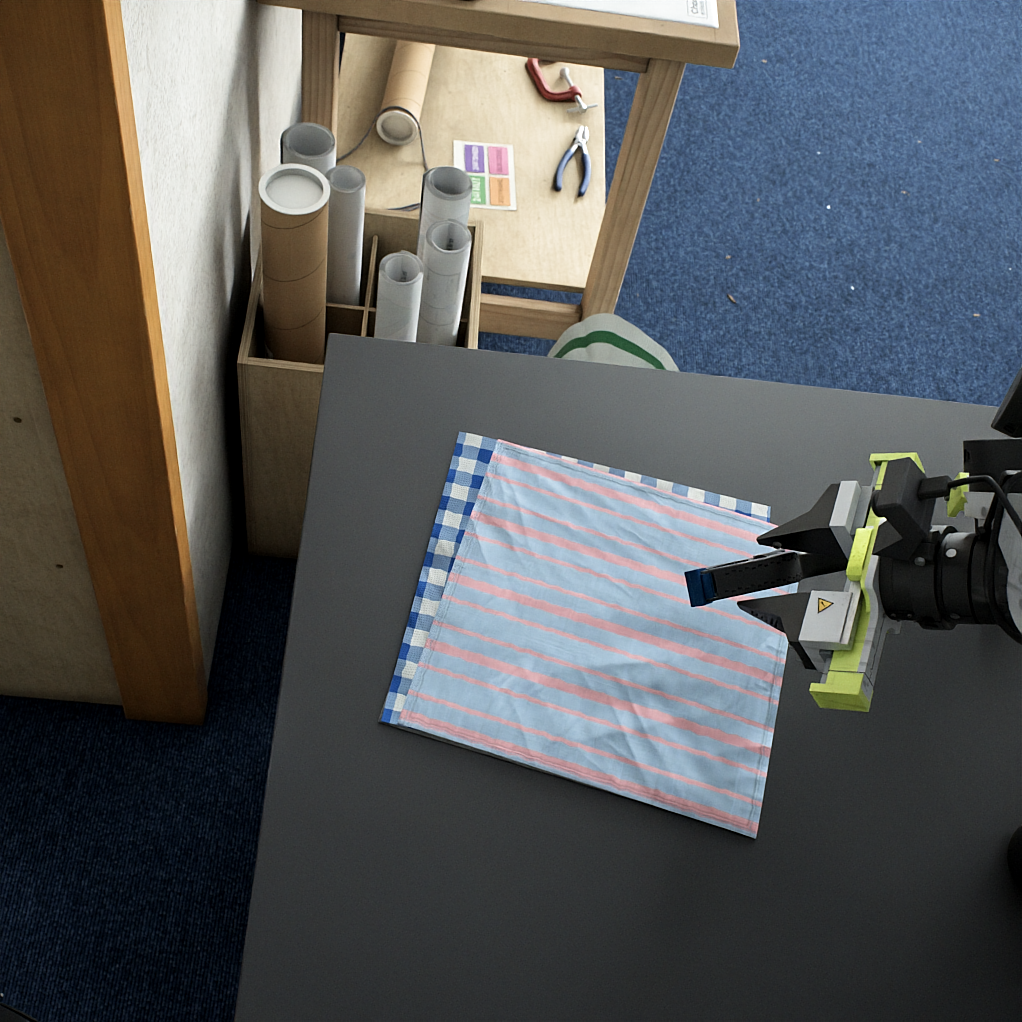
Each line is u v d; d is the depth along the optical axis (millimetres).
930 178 2718
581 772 949
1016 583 747
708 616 1037
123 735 1816
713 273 2477
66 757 1788
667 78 1713
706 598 891
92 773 1781
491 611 1012
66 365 1200
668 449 1129
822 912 918
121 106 969
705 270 2478
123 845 1733
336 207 1632
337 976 850
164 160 1172
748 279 2480
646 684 995
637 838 930
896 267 2554
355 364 1134
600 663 1000
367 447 1087
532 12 1604
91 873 1707
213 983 1652
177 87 1197
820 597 845
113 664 1692
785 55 2884
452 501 1066
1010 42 3028
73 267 1095
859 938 911
